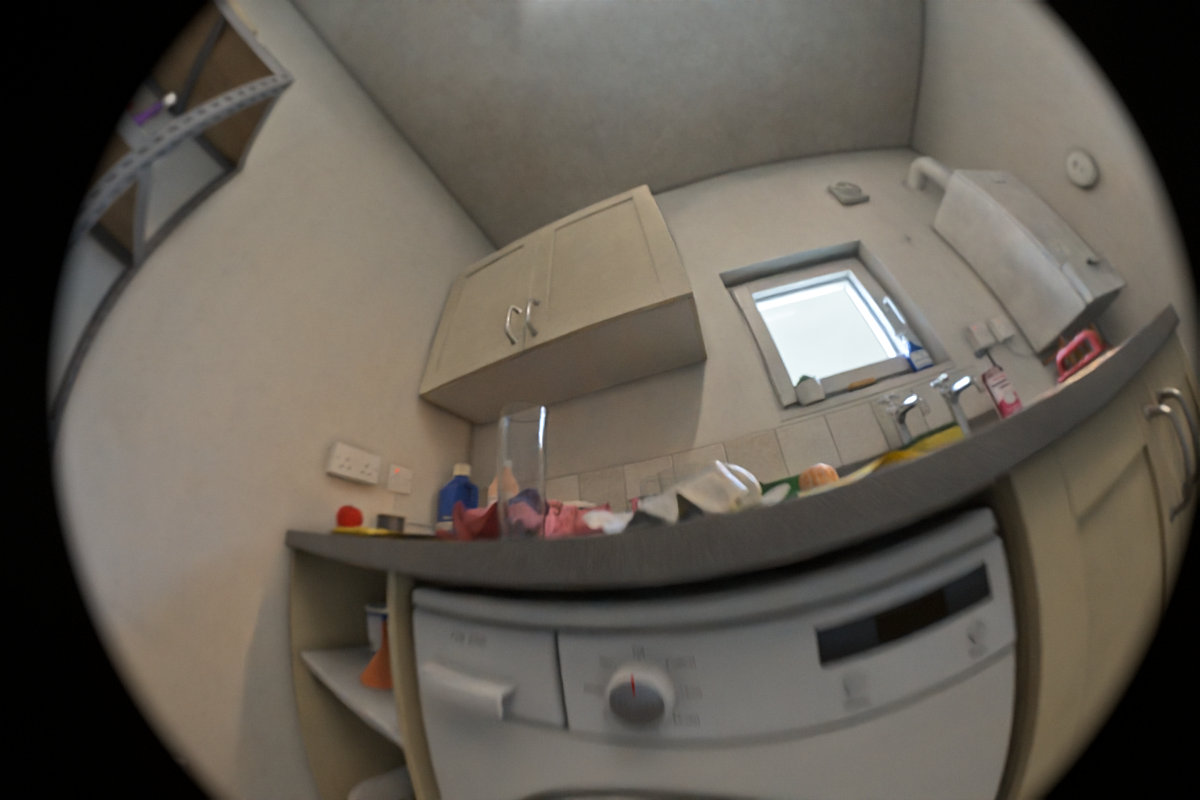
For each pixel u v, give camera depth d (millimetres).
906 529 196
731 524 169
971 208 552
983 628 87
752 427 786
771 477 703
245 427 365
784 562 257
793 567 218
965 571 115
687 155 1288
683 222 1284
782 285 1018
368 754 267
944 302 683
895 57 589
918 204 868
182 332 216
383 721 198
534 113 1012
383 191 841
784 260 1019
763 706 132
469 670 205
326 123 521
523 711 174
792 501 162
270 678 202
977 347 575
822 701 119
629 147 1234
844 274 962
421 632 238
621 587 296
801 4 508
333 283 647
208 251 255
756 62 818
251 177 321
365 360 746
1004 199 423
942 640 102
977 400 534
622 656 180
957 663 87
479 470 1059
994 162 543
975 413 526
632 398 960
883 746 81
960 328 631
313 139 490
